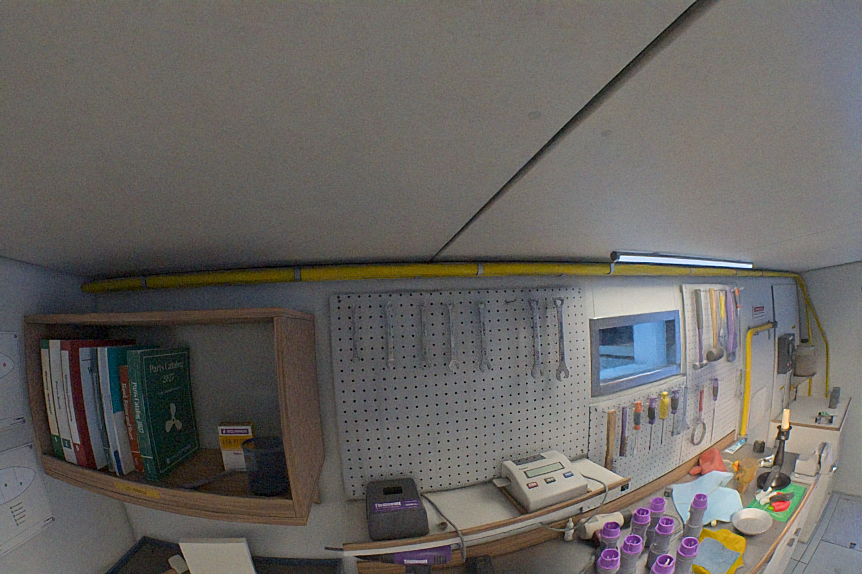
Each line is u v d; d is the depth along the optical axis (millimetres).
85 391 402
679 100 167
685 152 242
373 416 735
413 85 187
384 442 733
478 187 367
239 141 224
